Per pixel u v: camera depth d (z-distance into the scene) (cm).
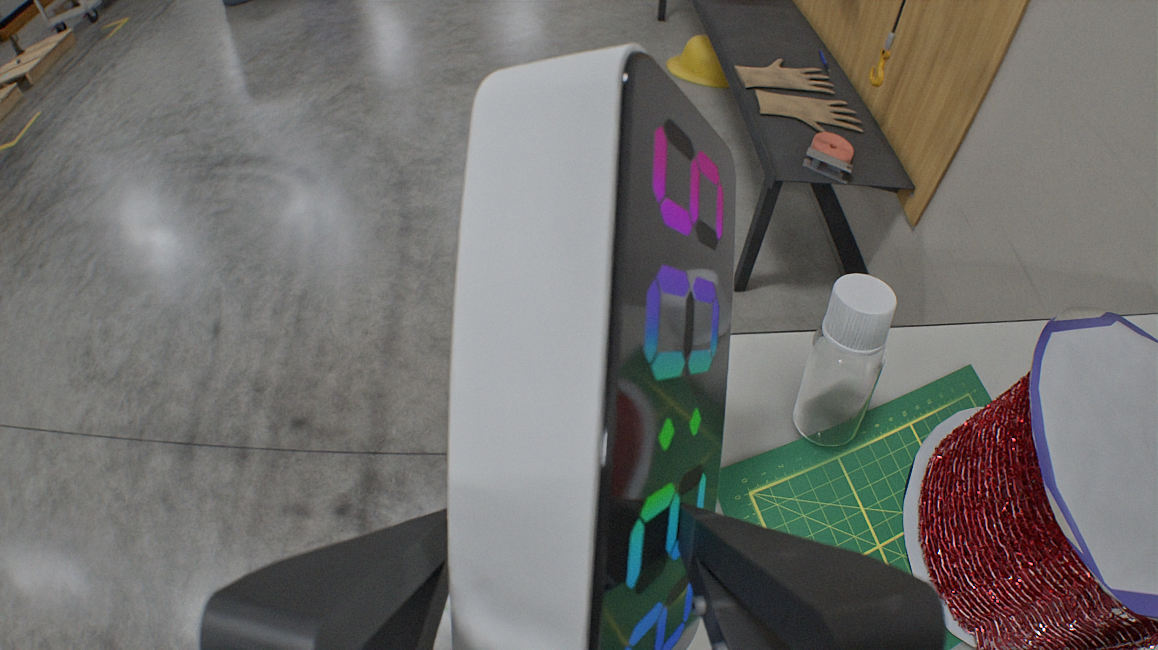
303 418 121.8
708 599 11.2
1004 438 18.5
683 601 14.5
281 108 192.5
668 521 12.7
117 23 283.8
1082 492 14.0
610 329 9.7
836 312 21.7
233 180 169.0
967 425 23.6
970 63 82.6
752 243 128.6
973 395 27.6
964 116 87.7
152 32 259.9
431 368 130.4
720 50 135.0
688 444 13.6
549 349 9.9
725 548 10.3
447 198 161.4
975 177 88.7
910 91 104.9
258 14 251.4
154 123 195.2
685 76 199.0
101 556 96.4
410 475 115.8
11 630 80.1
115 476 108.6
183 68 222.9
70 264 148.8
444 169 168.6
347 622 6.9
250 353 131.0
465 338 10.6
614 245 9.7
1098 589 13.9
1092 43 53.5
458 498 10.6
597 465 9.6
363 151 174.6
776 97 122.5
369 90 195.8
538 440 10.0
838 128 118.8
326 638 6.2
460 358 10.7
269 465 114.7
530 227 10.1
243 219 158.1
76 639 83.5
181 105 201.4
